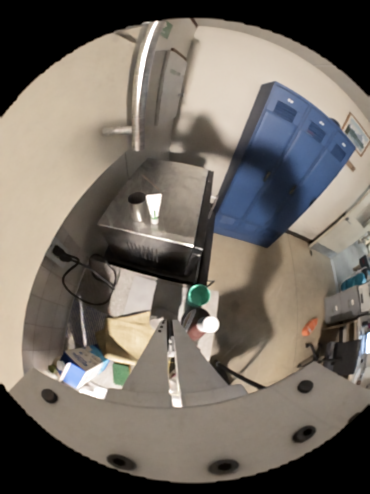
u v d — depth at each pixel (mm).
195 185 588
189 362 70
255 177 1123
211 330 314
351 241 1657
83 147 76
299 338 1391
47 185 57
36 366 152
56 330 329
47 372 194
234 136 1173
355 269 2316
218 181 1727
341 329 1445
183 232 459
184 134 1242
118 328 458
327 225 1813
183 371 61
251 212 1494
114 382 327
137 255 569
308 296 1729
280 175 1029
